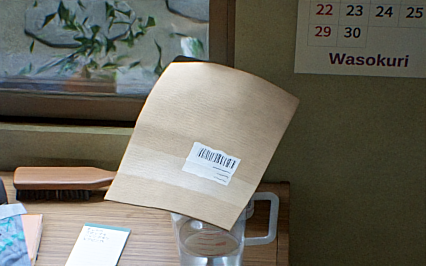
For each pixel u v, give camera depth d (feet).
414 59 5.579
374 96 5.768
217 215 5.152
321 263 6.524
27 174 5.966
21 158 6.177
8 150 6.148
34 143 6.105
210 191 5.255
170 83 5.572
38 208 5.935
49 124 6.099
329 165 6.068
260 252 5.665
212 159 5.354
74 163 6.175
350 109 5.828
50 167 6.019
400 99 5.769
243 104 5.479
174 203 5.218
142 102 6.008
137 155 5.460
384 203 6.210
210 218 5.139
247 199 5.236
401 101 5.776
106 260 5.578
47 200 5.991
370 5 5.408
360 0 5.394
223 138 5.396
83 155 6.135
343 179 6.122
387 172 6.072
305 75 5.714
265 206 5.964
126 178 5.425
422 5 5.390
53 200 5.991
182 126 5.438
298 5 5.433
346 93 5.767
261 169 5.333
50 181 5.919
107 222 5.847
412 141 5.931
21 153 6.155
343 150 5.998
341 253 6.465
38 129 6.060
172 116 5.468
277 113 5.510
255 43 5.614
